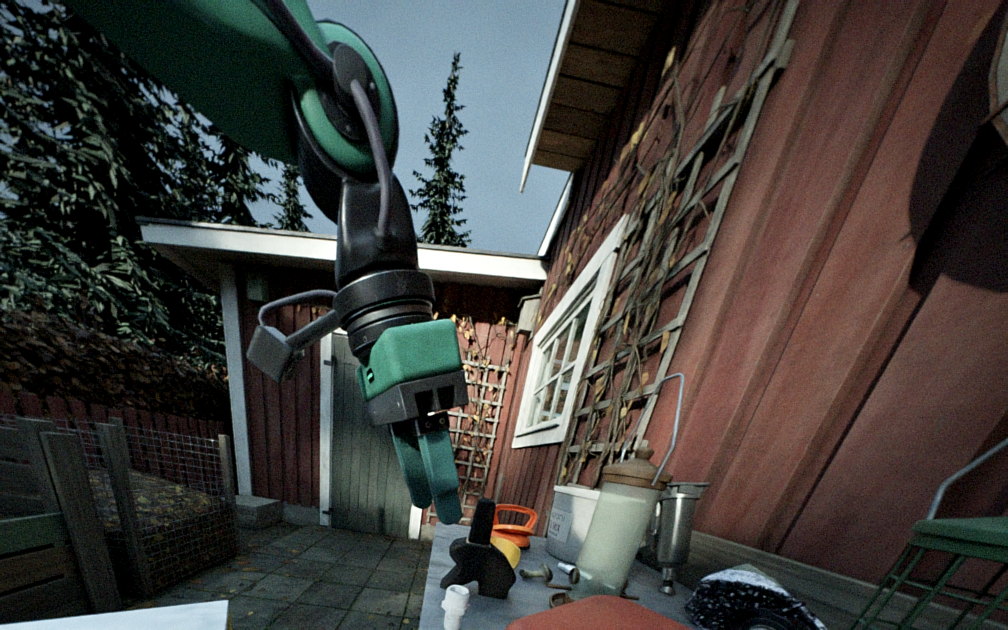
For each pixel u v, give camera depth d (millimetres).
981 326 338
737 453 602
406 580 2435
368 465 3264
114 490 1450
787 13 603
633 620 252
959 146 374
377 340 186
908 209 411
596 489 1060
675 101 990
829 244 512
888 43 458
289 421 3116
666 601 544
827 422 474
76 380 2347
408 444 267
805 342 511
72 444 1212
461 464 3252
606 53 1326
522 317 2527
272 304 188
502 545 641
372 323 183
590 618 244
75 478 1239
